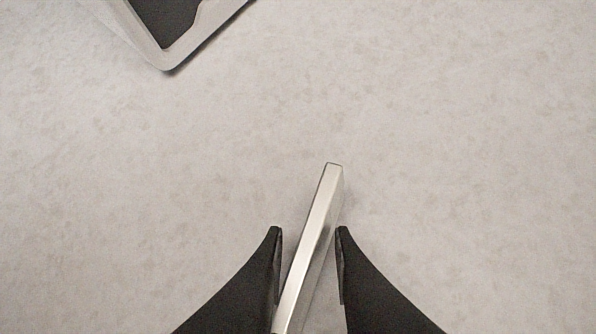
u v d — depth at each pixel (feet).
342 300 0.445
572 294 0.518
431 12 0.708
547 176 0.577
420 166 0.608
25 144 0.727
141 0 0.610
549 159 0.585
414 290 0.546
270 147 0.655
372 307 0.340
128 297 0.598
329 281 0.566
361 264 0.416
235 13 0.770
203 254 0.606
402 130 0.634
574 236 0.543
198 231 0.620
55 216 0.664
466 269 0.546
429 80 0.659
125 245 0.628
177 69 0.740
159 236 0.626
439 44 0.682
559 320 0.509
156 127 0.700
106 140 0.705
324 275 0.570
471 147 0.608
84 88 0.755
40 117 0.744
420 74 0.666
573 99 0.613
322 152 0.639
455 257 0.554
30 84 0.777
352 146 0.636
